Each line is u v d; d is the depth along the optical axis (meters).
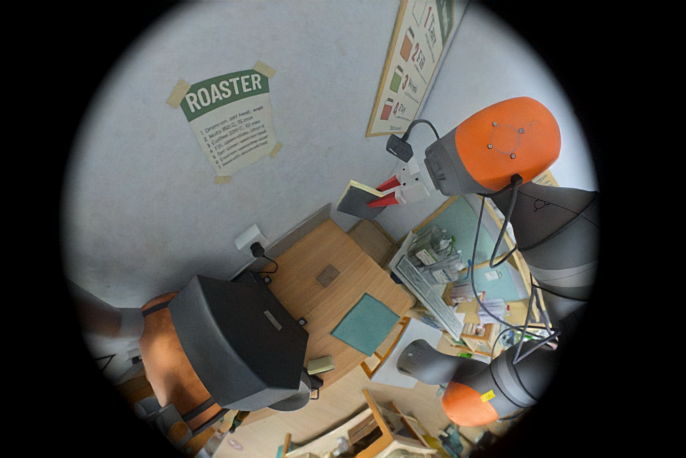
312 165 0.322
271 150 0.199
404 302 0.490
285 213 0.398
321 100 0.166
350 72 0.123
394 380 0.249
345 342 0.387
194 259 0.188
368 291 0.516
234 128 0.112
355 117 0.260
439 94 0.258
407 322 0.448
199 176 0.117
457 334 0.548
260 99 0.101
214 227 0.206
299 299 0.476
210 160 0.117
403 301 0.492
